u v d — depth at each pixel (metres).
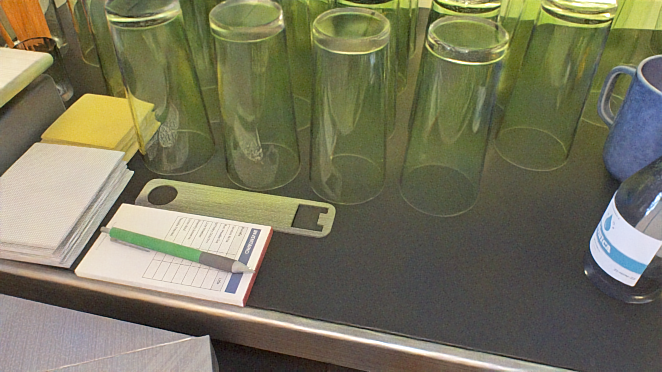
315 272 0.406
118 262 0.403
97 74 0.624
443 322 0.373
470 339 0.363
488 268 0.409
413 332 0.367
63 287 0.405
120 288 0.394
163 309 0.393
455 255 0.418
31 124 0.493
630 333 0.366
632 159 0.448
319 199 0.466
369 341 0.362
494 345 0.359
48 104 0.511
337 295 0.390
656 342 0.361
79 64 0.641
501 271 0.406
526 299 0.387
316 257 0.417
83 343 0.377
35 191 0.439
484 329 0.369
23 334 0.383
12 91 0.452
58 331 0.385
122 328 0.386
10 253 0.406
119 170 0.473
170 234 0.424
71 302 0.419
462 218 0.448
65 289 0.407
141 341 0.378
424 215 0.451
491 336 0.365
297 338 0.377
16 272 0.408
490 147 0.520
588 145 0.523
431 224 0.443
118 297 0.396
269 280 0.400
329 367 0.438
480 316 0.377
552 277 0.402
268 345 0.394
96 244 0.416
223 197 0.465
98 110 0.526
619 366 0.348
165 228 0.429
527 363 0.349
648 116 0.422
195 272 0.396
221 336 0.401
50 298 0.423
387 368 0.377
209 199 0.463
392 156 0.510
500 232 0.436
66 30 0.708
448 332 0.367
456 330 0.368
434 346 0.358
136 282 0.389
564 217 0.449
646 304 0.384
